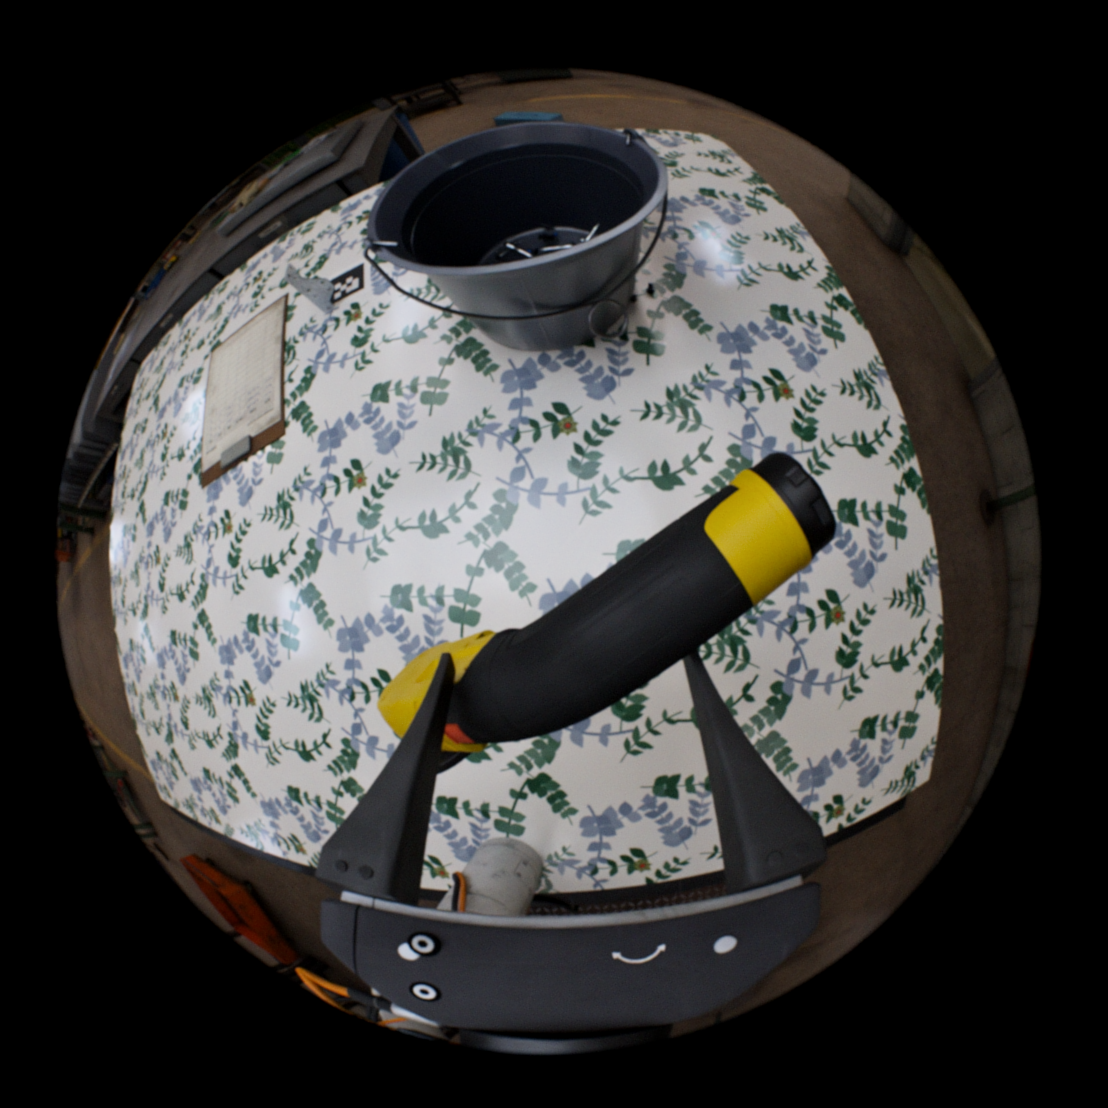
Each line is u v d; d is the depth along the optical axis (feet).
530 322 1.514
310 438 1.973
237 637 2.002
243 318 2.177
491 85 5.567
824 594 1.567
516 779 1.726
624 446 1.727
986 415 3.275
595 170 1.322
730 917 0.247
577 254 1.089
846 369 1.577
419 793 0.421
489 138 1.176
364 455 1.911
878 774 1.452
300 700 1.912
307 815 1.891
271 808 1.937
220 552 2.052
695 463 1.679
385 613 1.852
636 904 4.125
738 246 1.680
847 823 1.458
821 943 3.460
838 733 1.515
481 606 1.785
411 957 0.232
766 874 0.282
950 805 3.286
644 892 1.612
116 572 2.356
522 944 0.253
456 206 1.496
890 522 1.522
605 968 0.226
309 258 2.110
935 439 3.824
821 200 4.105
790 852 0.294
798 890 0.250
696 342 1.698
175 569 2.138
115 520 2.402
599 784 1.672
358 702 1.857
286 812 1.917
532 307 1.395
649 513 1.699
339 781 1.861
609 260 1.235
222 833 2.032
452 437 1.844
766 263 1.654
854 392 1.569
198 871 4.093
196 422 2.179
